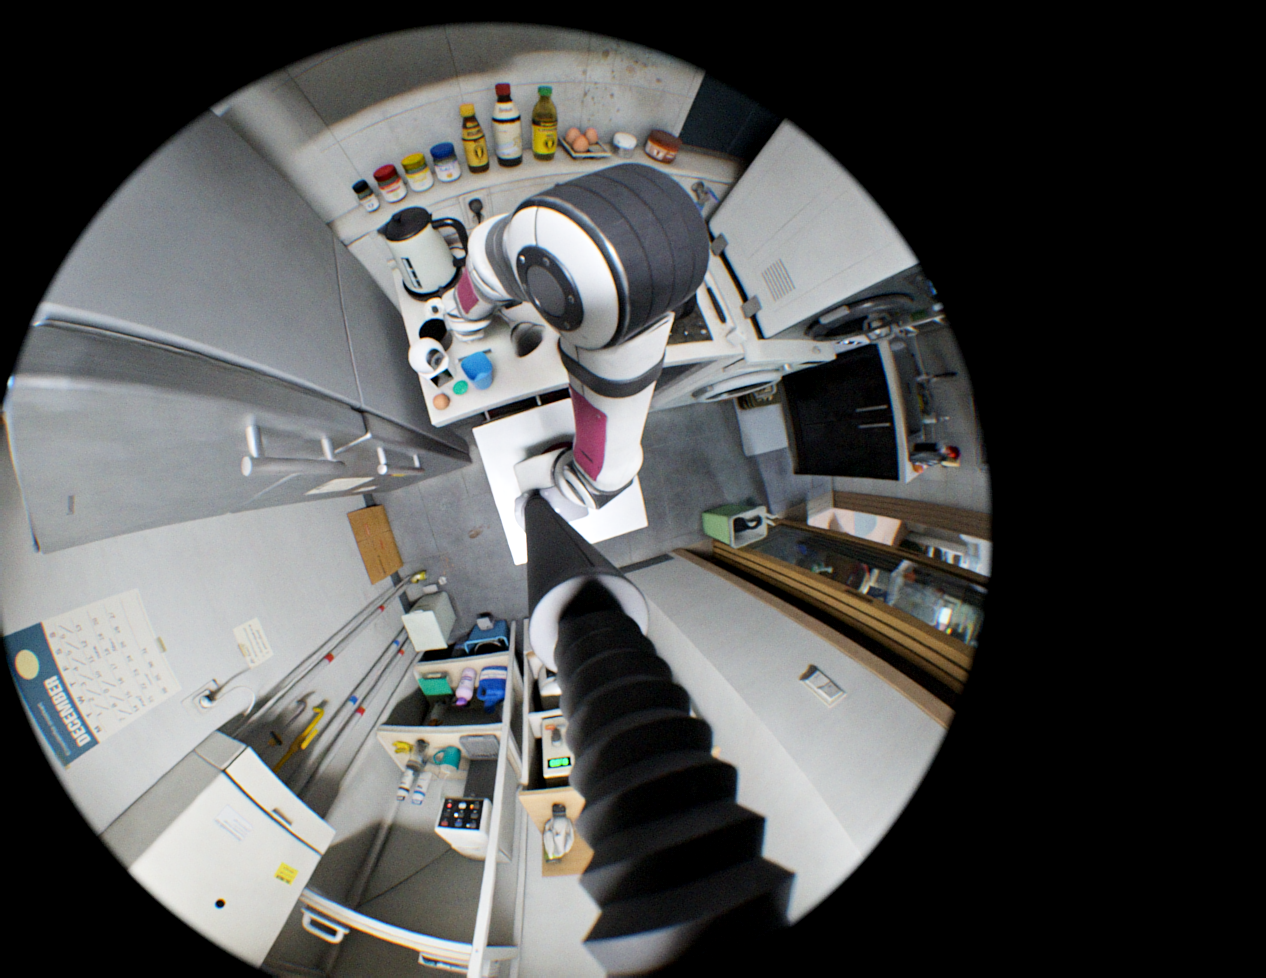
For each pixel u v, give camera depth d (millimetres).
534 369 593
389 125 175
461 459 1193
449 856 570
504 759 701
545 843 487
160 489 220
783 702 354
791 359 473
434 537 1633
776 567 866
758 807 267
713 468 1326
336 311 376
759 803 270
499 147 264
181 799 158
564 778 606
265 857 205
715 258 445
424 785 861
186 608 453
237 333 175
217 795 220
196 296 116
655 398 1138
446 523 1604
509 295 131
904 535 947
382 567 1499
